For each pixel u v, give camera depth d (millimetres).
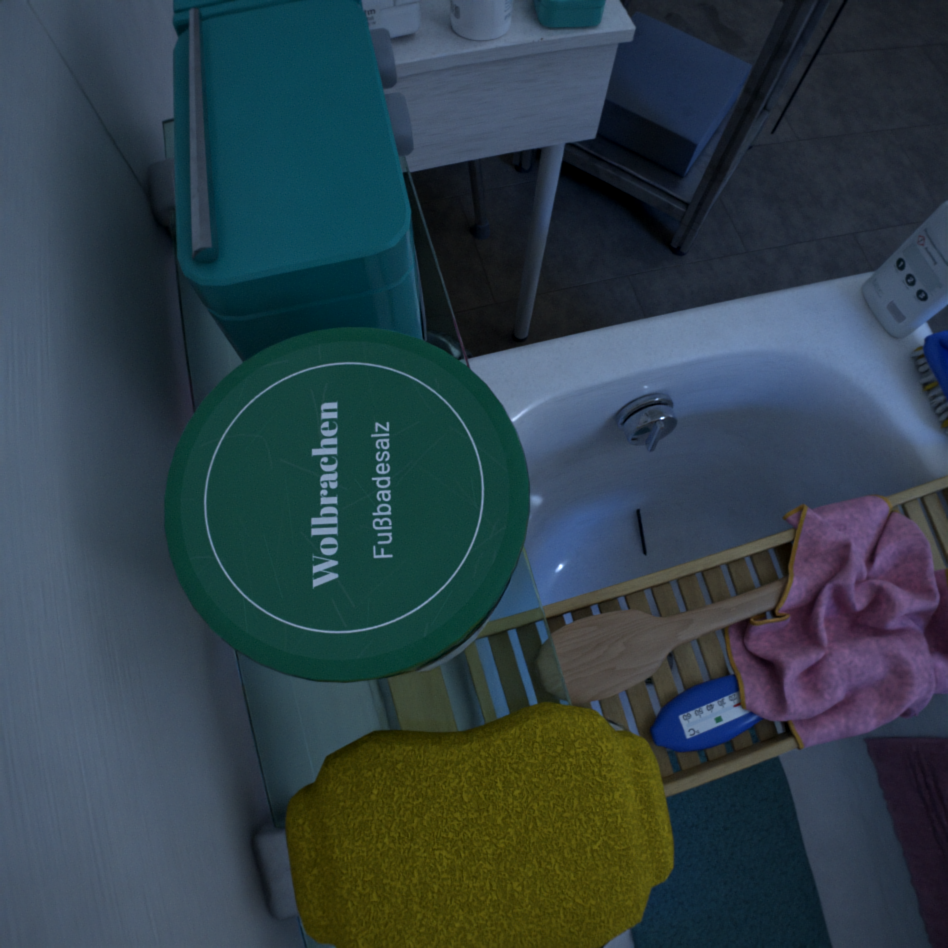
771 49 906
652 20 1332
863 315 748
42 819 112
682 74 1284
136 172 274
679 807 957
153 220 287
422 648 138
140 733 162
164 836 157
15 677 118
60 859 113
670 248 1443
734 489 973
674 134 1237
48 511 147
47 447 154
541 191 923
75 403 175
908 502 673
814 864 941
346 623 139
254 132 175
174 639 203
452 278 1409
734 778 972
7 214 154
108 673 155
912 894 838
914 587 612
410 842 185
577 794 190
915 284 669
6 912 95
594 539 1067
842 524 633
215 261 162
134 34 310
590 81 709
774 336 736
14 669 118
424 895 180
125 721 156
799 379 761
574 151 1349
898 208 1507
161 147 326
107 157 239
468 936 178
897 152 1563
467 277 1411
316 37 186
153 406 238
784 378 768
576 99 732
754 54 1647
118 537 182
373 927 178
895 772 841
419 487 148
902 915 856
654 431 763
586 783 192
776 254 1451
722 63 1299
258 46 185
